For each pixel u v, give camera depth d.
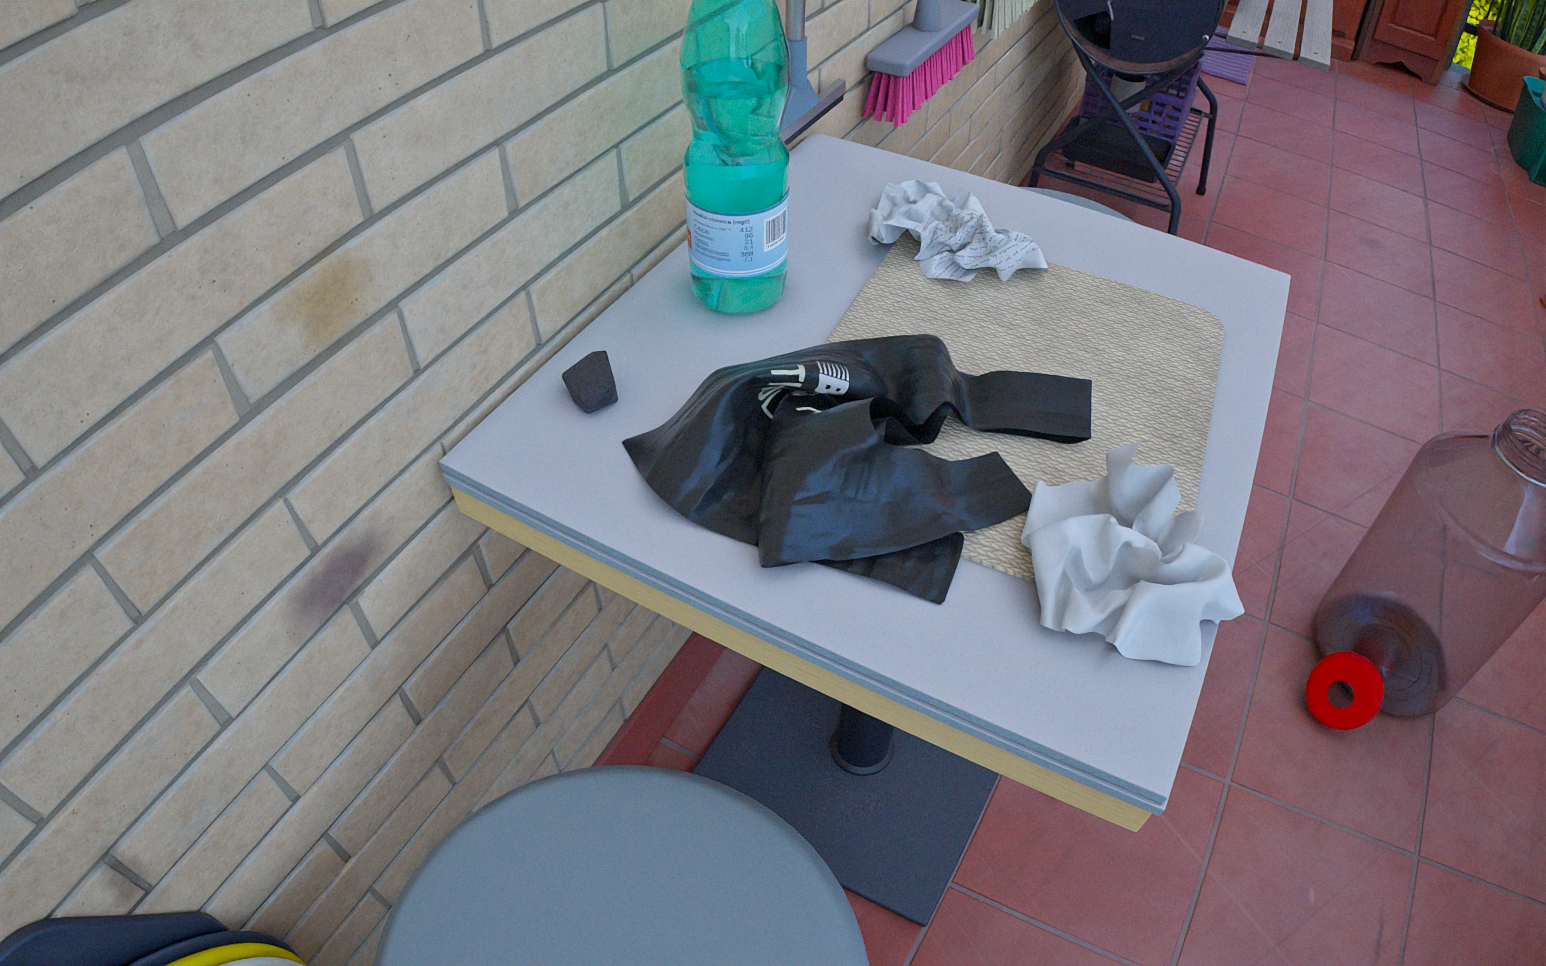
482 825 0.643
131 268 0.436
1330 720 1.312
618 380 0.768
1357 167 2.706
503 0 0.596
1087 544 0.610
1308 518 1.656
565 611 0.995
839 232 0.925
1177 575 0.570
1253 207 2.483
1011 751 0.551
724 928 0.588
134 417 0.463
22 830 0.457
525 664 0.952
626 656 1.181
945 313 0.824
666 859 0.624
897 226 0.898
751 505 0.668
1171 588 0.554
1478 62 3.216
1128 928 1.142
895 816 1.260
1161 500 0.601
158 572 0.509
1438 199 2.586
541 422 0.734
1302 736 1.333
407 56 0.546
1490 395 1.910
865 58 1.163
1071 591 0.589
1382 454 1.775
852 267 0.881
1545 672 1.375
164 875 0.582
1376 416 1.858
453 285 0.664
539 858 0.623
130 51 0.386
